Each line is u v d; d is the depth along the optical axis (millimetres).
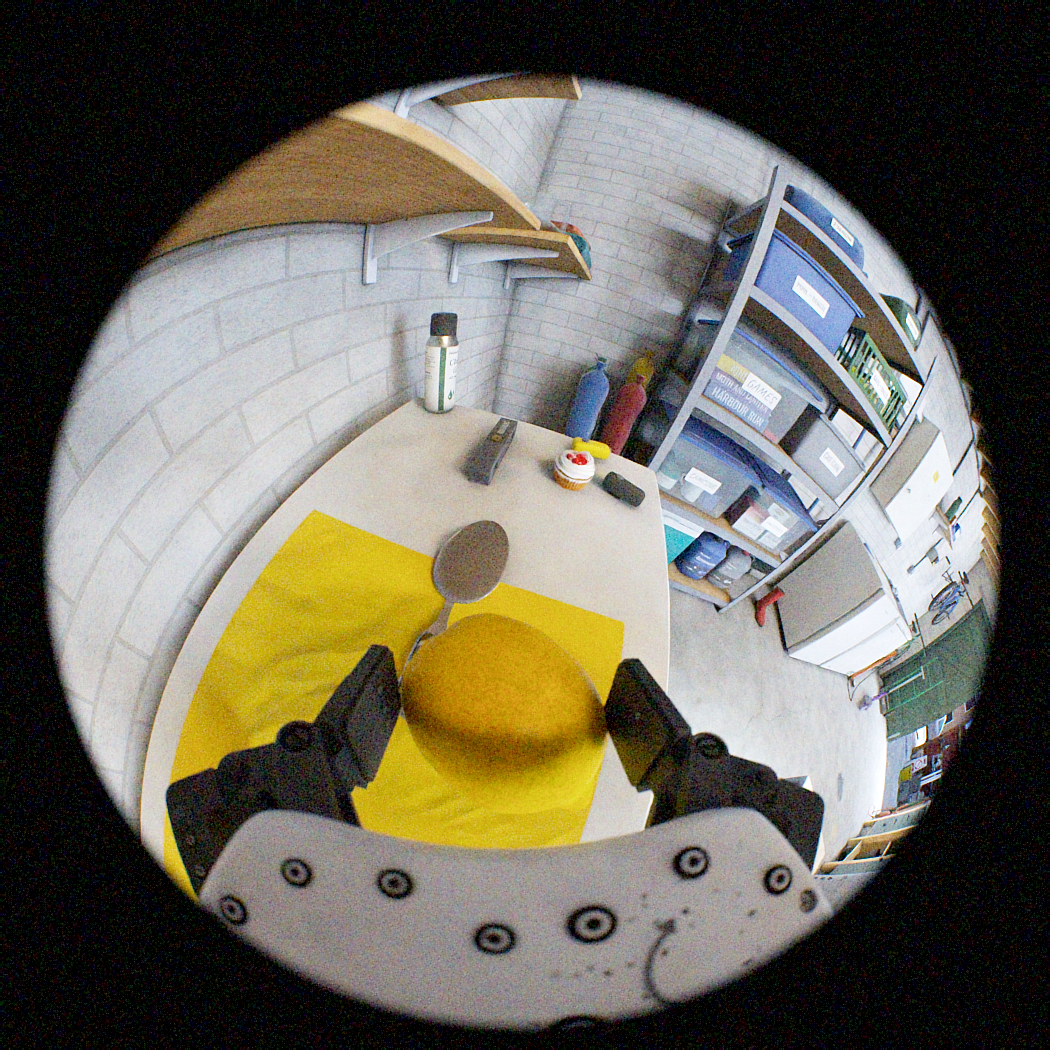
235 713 137
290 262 117
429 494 362
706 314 632
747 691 1003
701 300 590
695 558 1153
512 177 259
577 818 164
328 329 261
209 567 210
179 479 133
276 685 175
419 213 154
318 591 245
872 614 610
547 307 831
